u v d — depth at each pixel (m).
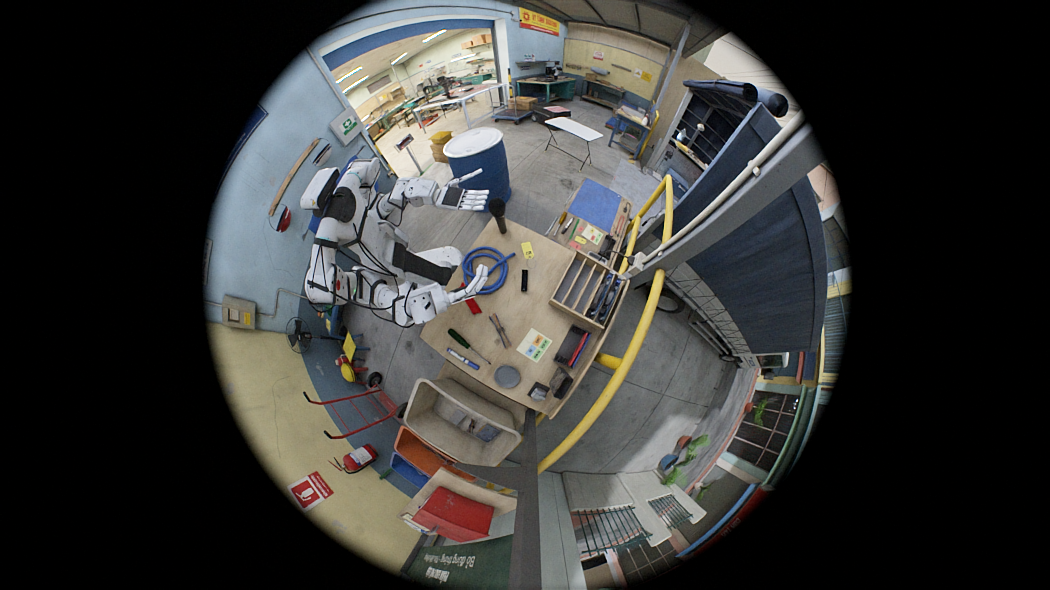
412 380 1.336
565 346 0.653
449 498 0.112
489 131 1.060
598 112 2.413
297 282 0.563
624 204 1.199
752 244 0.354
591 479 1.386
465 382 0.790
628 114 1.282
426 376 1.353
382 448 0.594
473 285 0.505
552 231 1.145
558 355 0.646
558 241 1.129
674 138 1.107
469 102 2.706
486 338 0.669
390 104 2.041
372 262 0.505
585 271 0.709
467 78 2.325
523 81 1.606
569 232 1.142
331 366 0.909
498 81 1.609
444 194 0.534
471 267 0.721
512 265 0.731
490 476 0.198
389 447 0.682
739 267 0.580
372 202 0.532
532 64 1.329
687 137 0.895
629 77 1.239
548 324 0.677
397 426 1.095
